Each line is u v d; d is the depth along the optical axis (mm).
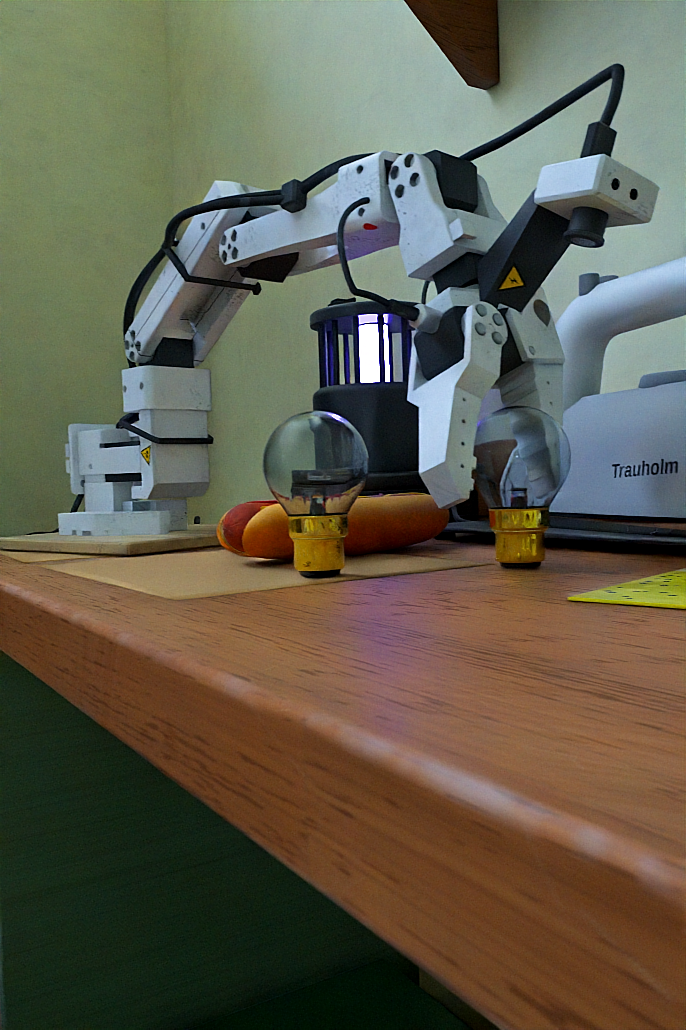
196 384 616
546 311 436
